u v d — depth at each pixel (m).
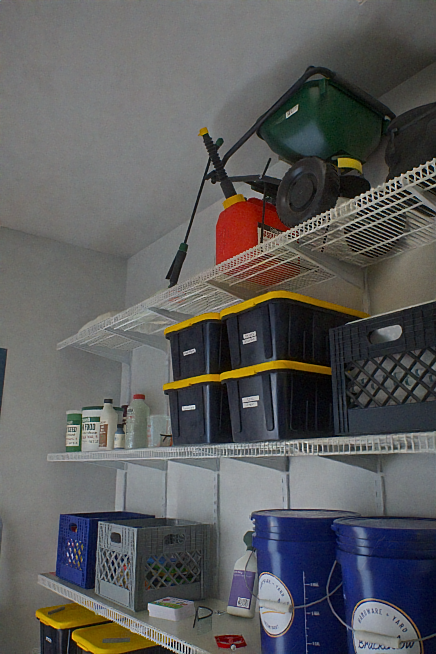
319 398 1.411
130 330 2.525
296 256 1.626
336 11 1.461
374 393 1.218
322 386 1.425
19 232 2.824
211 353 1.609
